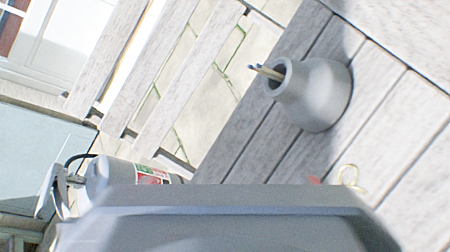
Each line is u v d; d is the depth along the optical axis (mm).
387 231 178
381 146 529
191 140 2424
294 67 566
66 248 178
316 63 587
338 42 630
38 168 3505
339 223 169
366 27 598
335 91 574
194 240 116
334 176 569
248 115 742
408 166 501
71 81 3562
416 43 533
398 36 555
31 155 3435
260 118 716
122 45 1132
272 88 594
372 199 519
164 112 1184
